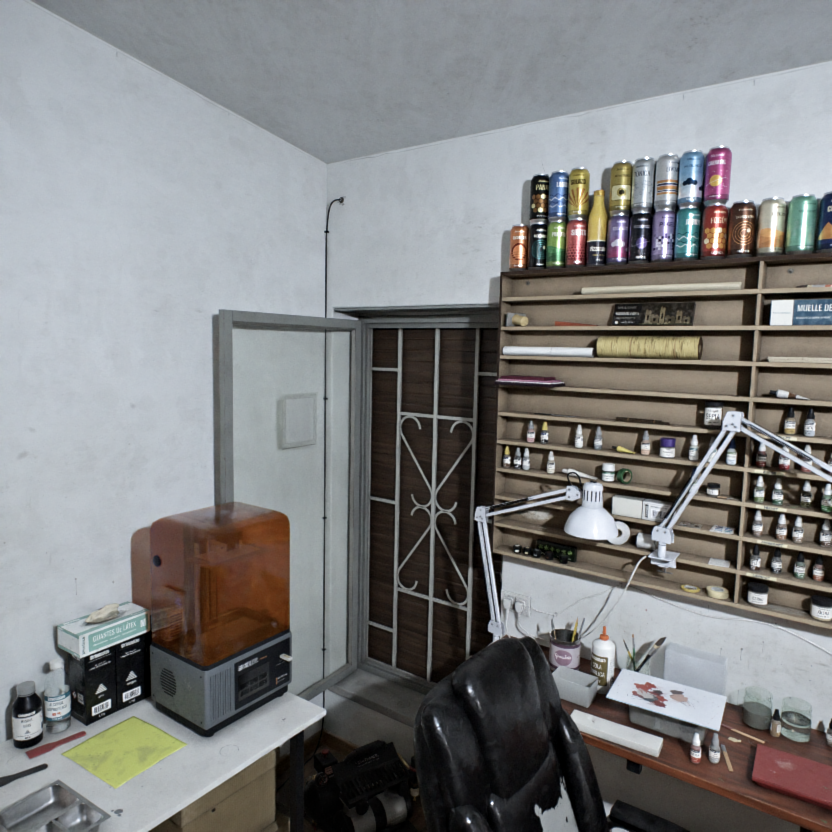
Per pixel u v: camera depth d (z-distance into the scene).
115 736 1.822
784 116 1.743
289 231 2.571
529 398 2.240
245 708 1.923
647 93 1.918
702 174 1.826
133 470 2.098
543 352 2.128
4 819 1.470
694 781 1.591
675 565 1.913
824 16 1.507
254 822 2.052
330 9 1.658
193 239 2.215
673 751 1.688
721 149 1.775
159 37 1.865
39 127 1.786
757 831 1.913
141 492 2.128
